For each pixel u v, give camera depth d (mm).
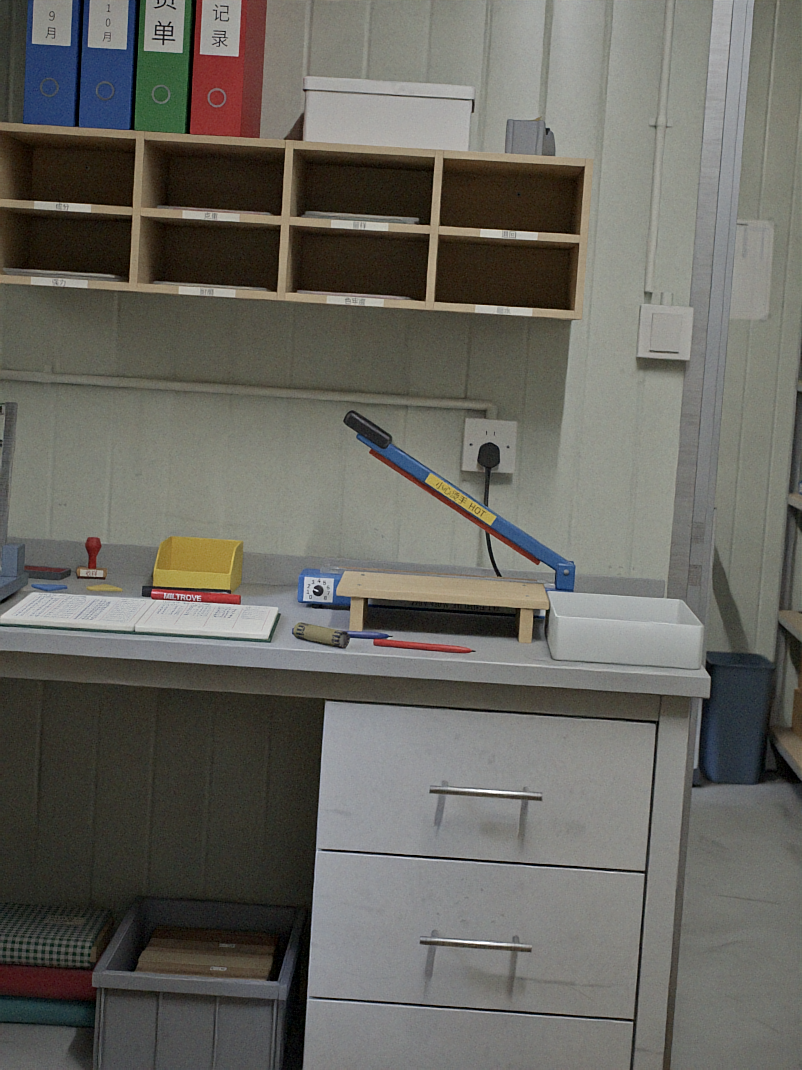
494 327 3290
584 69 3244
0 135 3039
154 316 3304
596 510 3315
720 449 6149
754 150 6056
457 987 2748
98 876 3402
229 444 3322
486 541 3255
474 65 3248
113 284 3022
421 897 2736
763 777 6115
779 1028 3857
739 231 6080
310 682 2713
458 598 2842
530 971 2742
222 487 3330
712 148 3247
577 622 2705
